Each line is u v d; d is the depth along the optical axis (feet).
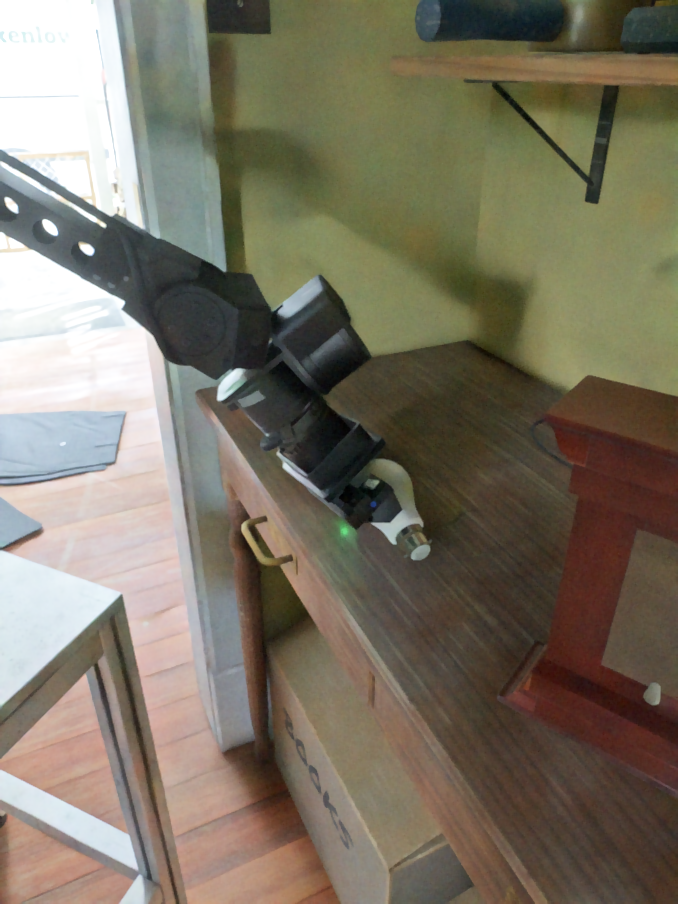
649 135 2.343
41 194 1.541
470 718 1.468
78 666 2.210
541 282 2.989
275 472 2.343
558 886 1.170
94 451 7.237
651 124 2.327
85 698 4.488
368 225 3.058
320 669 3.350
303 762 3.432
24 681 2.005
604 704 1.334
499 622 1.719
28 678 2.015
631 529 1.192
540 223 2.916
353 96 2.770
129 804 2.802
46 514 6.304
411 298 3.333
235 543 3.223
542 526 2.072
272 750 4.150
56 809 3.350
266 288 2.985
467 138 3.073
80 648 2.202
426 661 1.607
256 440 2.540
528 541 2.007
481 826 1.286
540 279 2.991
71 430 7.630
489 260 3.287
